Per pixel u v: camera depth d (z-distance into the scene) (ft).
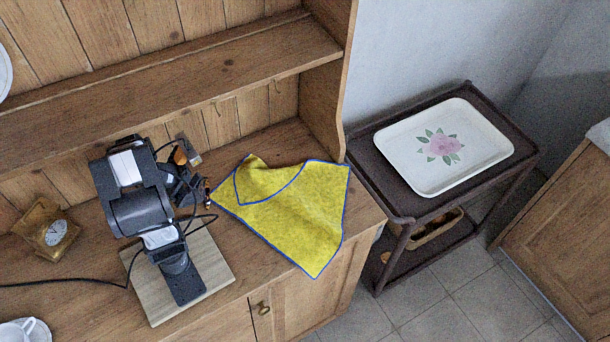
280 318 4.393
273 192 3.652
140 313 3.106
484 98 5.250
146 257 3.292
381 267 6.022
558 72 6.597
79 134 2.470
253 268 3.341
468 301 6.214
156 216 2.135
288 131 4.164
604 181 4.498
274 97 3.908
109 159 2.177
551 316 6.138
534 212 5.509
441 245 6.259
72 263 3.302
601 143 4.208
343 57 3.051
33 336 2.966
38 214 3.077
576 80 6.396
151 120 2.558
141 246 3.343
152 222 2.152
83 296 3.160
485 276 6.448
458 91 5.389
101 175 2.097
